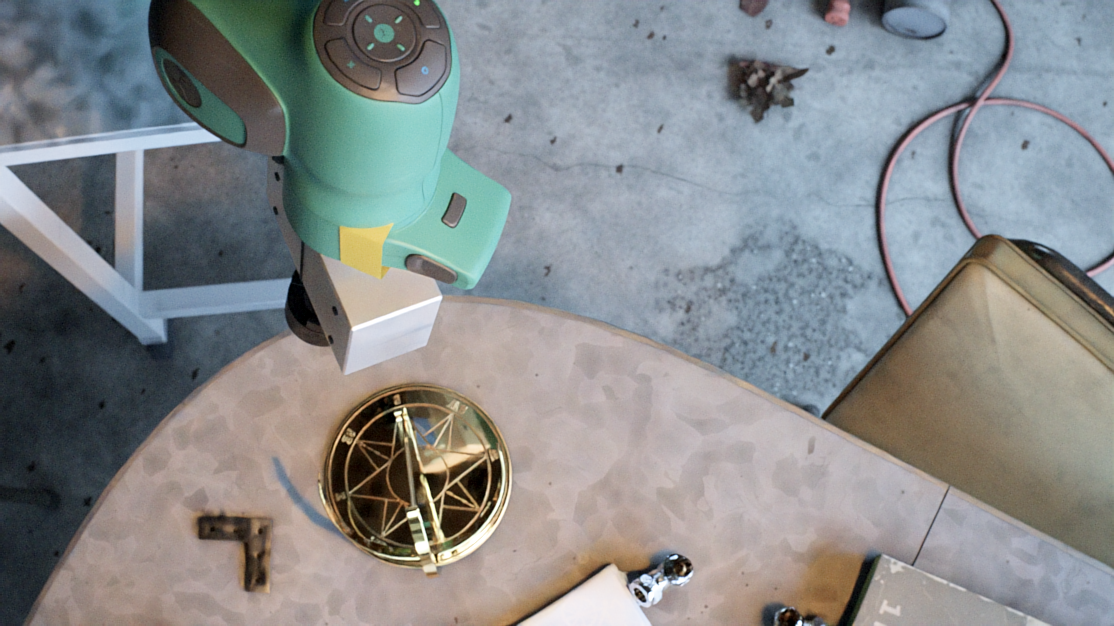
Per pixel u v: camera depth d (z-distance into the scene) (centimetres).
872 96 199.7
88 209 197.9
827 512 109.2
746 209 195.6
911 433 128.0
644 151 198.1
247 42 67.8
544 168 197.8
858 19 203.0
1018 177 196.1
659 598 105.5
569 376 112.5
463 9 204.6
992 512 108.7
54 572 109.1
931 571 107.7
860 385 130.1
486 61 202.3
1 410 190.3
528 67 201.9
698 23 203.2
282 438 111.7
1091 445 108.2
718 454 110.6
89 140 116.1
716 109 199.6
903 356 120.5
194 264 195.3
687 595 107.8
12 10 118.7
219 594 108.5
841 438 110.7
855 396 132.0
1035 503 120.7
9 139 115.4
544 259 194.3
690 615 107.4
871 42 202.0
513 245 195.0
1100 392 103.1
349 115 65.8
